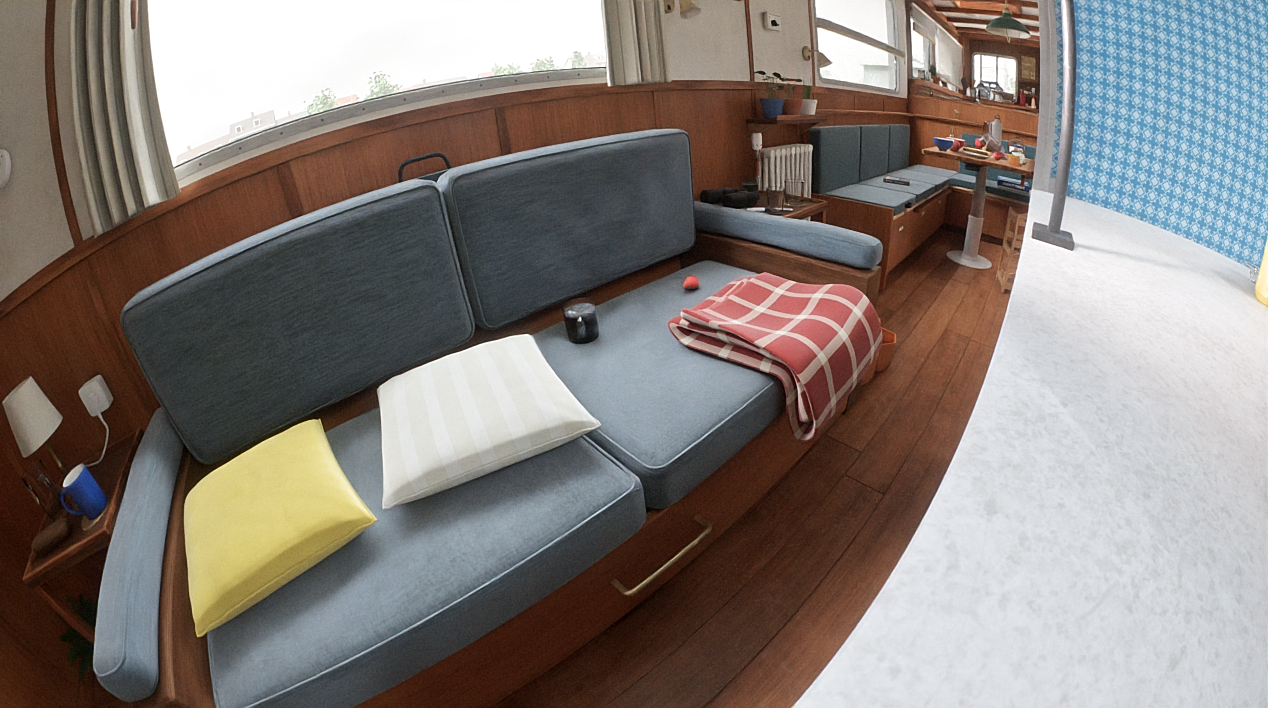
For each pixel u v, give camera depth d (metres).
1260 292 0.188
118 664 0.166
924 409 1.332
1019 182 2.460
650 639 0.811
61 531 0.291
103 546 0.346
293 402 0.809
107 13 0.258
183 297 0.576
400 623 0.470
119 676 0.156
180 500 0.536
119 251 0.545
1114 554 0.090
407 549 0.568
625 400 0.868
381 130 0.939
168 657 0.262
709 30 1.531
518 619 0.611
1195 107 0.304
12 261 0.279
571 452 0.758
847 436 1.286
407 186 0.876
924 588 0.111
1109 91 0.471
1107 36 0.412
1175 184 0.417
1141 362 0.176
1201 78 0.260
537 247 1.124
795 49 1.927
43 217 0.340
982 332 1.698
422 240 0.918
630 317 1.178
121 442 0.588
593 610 0.747
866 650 0.098
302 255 0.739
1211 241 0.372
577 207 1.169
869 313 1.012
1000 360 0.209
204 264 0.609
